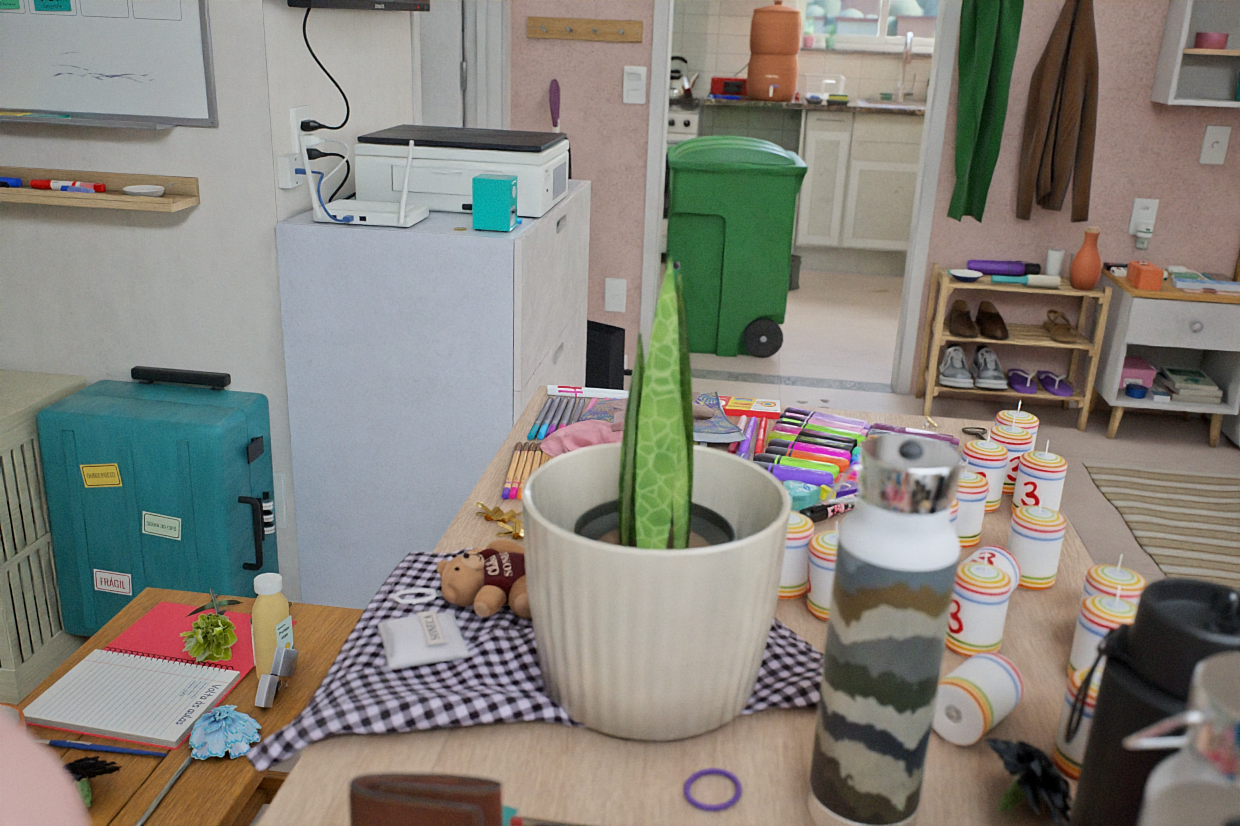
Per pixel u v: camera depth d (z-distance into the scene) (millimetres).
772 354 4375
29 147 2074
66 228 2120
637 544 838
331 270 2058
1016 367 3937
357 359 2112
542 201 2193
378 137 2199
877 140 5632
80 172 2066
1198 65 3533
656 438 808
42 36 1992
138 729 1279
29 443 2029
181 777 1219
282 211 2079
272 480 2200
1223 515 3099
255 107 1993
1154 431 3752
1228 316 3431
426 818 604
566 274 2493
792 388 4036
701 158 4135
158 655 1421
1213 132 3586
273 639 1372
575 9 3723
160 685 1360
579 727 846
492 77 3699
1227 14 3474
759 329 4341
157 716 1303
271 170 2029
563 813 754
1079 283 3593
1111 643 641
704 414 1451
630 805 765
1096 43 3448
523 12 3748
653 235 3936
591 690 816
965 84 3544
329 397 2146
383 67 2560
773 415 1520
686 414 832
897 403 3923
